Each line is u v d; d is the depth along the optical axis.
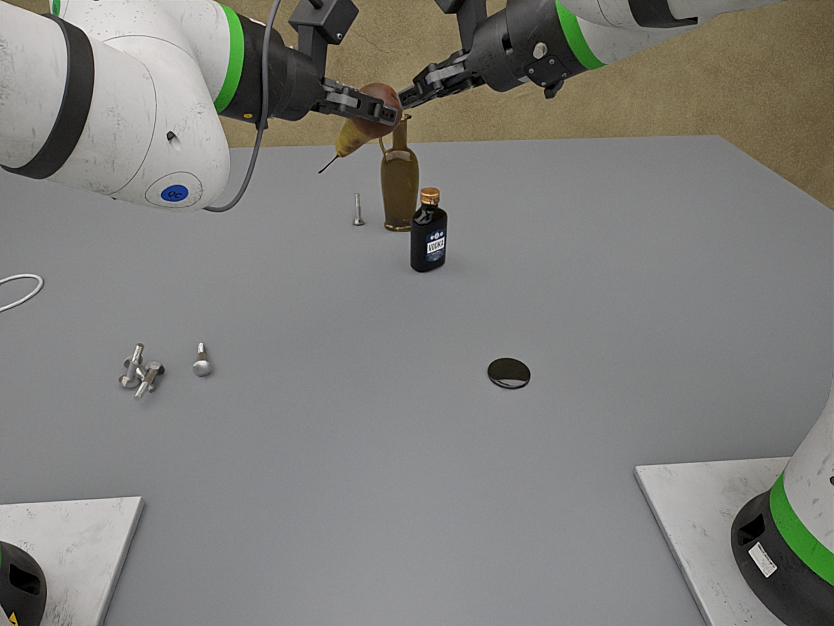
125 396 0.701
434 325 0.815
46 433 0.653
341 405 0.688
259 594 0.502
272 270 0.936
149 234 1.036
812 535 0.435
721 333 0.799
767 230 1.044
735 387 0.712
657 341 0.785
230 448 0.635
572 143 1.411
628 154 1.350
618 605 0.494
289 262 0.956
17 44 0.313
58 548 0.525
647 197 1.158
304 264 0.951
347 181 1.226
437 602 0.496
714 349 0.771
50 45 0.328
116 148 0.367
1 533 0.538
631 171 1.267
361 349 0.773
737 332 0.801
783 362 0.750
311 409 0.683
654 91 1.613
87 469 0.612
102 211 1.112
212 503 0.577
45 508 0.560
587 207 1.122
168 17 0.451
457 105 1.608
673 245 1.000
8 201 1.149
